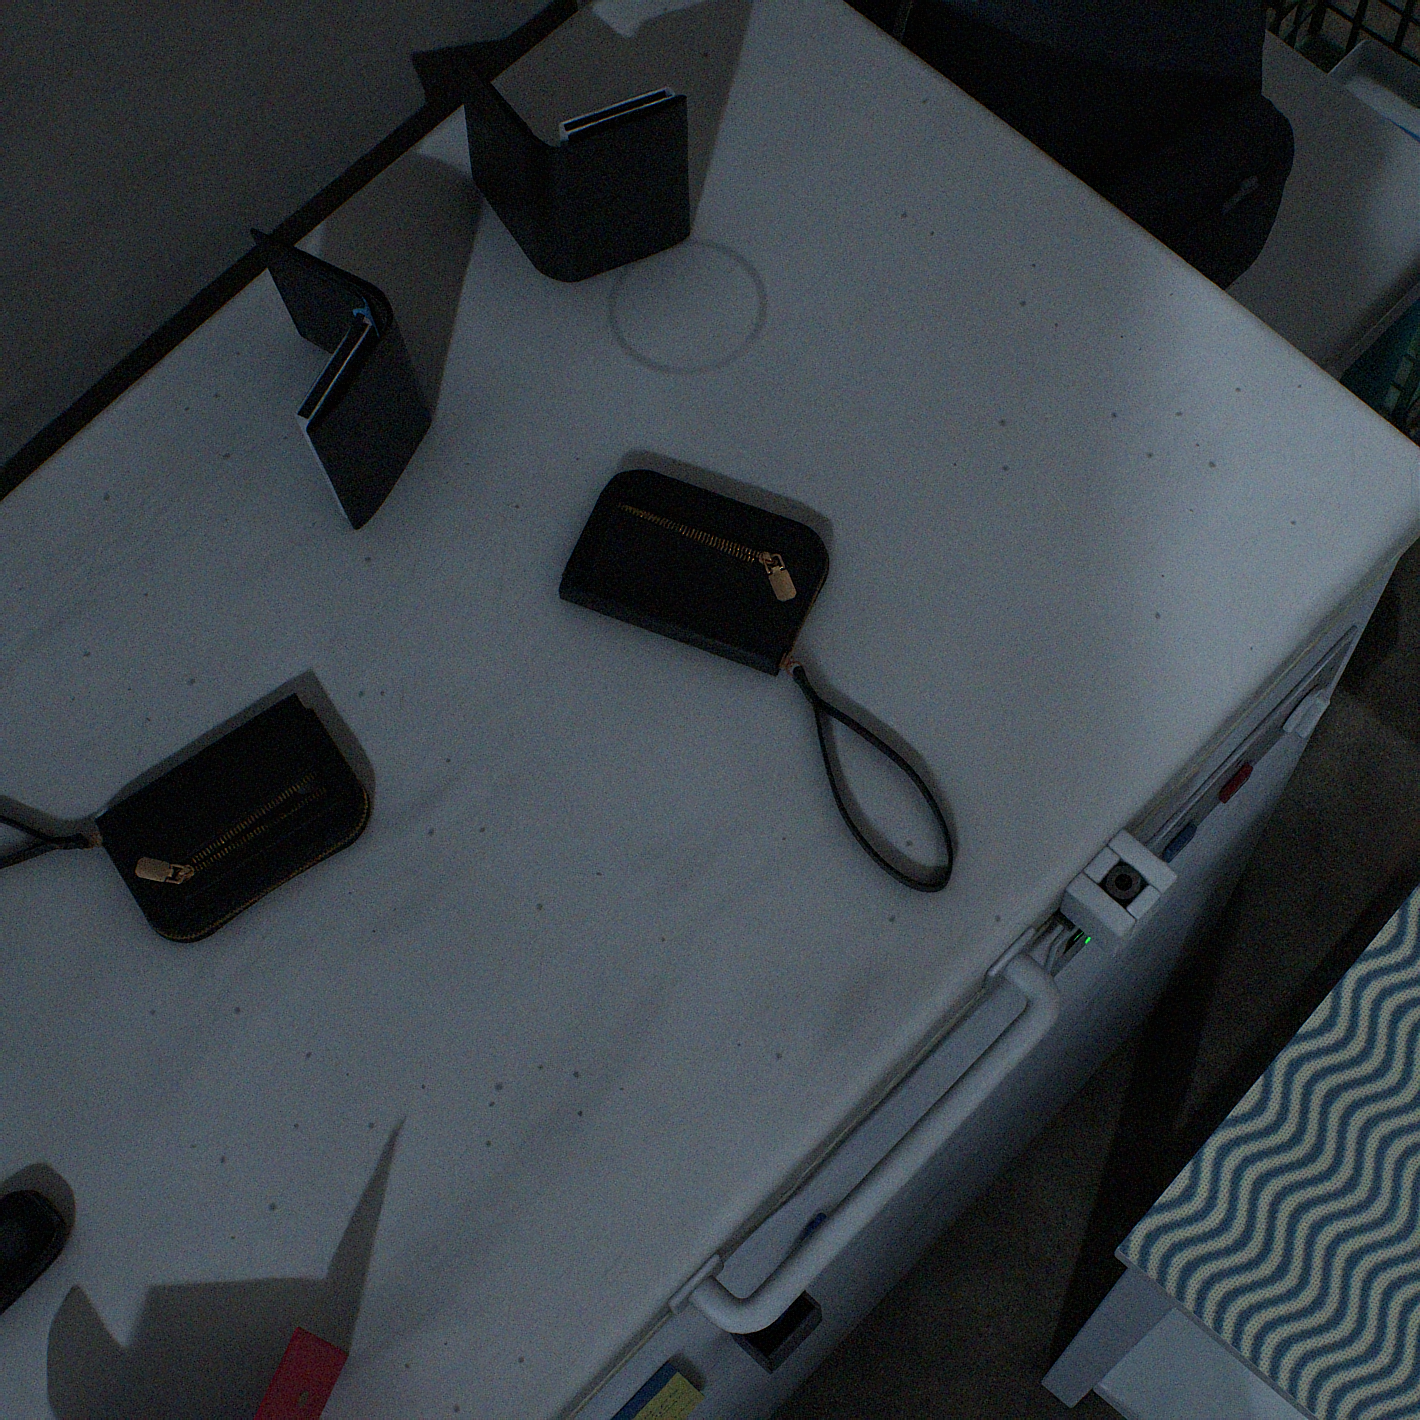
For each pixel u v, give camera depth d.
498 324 1.137
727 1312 1.011
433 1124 1.018
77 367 1.242
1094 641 1.089
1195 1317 1.167
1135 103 1.378
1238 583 1.099
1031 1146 1.904
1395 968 1.216
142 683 1.078
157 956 1.039
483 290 1.143
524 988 1.037
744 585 1.077
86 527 1.102
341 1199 1.008
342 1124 1.017
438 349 1.132
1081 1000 1.461
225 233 1.261
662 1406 1.226
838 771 1.069
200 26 1.120
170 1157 1.012
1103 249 1.153
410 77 1.291
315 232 1.153
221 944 1.041
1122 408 1.126
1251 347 1.138
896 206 1.159
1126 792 1.067
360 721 1.073
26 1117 1.016
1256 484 1.115
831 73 1.184
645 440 1.118
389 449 1.086
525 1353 0.989
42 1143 1.013
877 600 1.094
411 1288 0.997
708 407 1.124
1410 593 2.055
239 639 1.085
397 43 1.258
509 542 1.101
